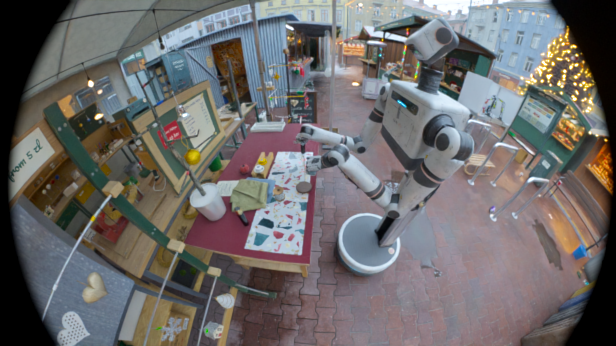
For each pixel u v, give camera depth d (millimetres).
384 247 1188
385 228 1278
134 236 650
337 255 1367
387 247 1186
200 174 1128
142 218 373
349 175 588
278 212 814
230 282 910
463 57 3096
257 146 1259
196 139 1017
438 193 1884
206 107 1072
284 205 844
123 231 662
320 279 1267
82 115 1019
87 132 1164
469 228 1463
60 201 718
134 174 1851
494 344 553
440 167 374
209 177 1874
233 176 1016
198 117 1003
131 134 1680
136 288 506
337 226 1635
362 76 7969
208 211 703
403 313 996
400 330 901
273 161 1111
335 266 1346
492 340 589
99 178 230
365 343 871
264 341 900
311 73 8435
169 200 873
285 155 1155
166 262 1082
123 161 2022
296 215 800
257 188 879
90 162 202
